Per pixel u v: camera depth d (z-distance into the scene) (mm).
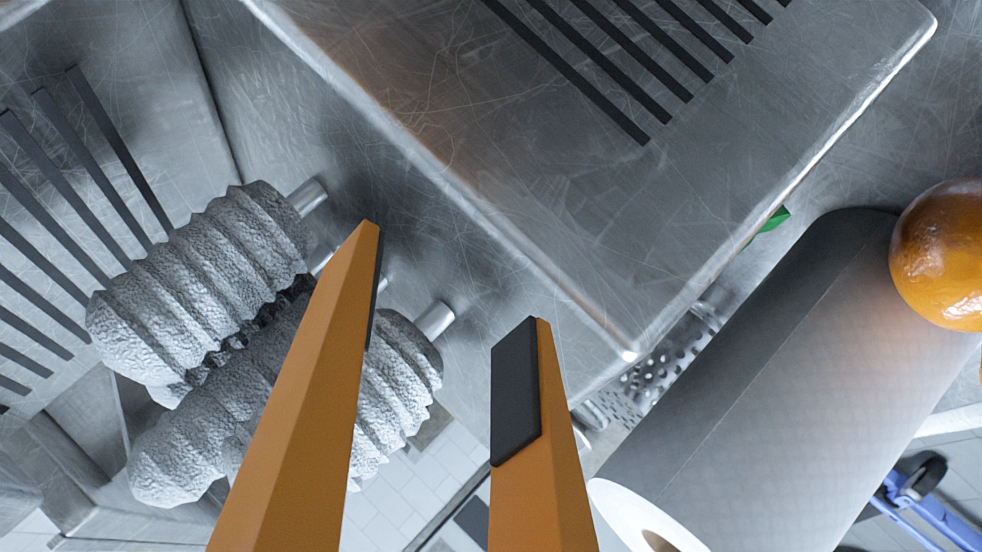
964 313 391
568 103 318
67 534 582
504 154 307
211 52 391
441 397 579
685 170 318
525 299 323
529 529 149
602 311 295
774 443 419
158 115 411
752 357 451
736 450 418
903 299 455
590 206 306
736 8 346
